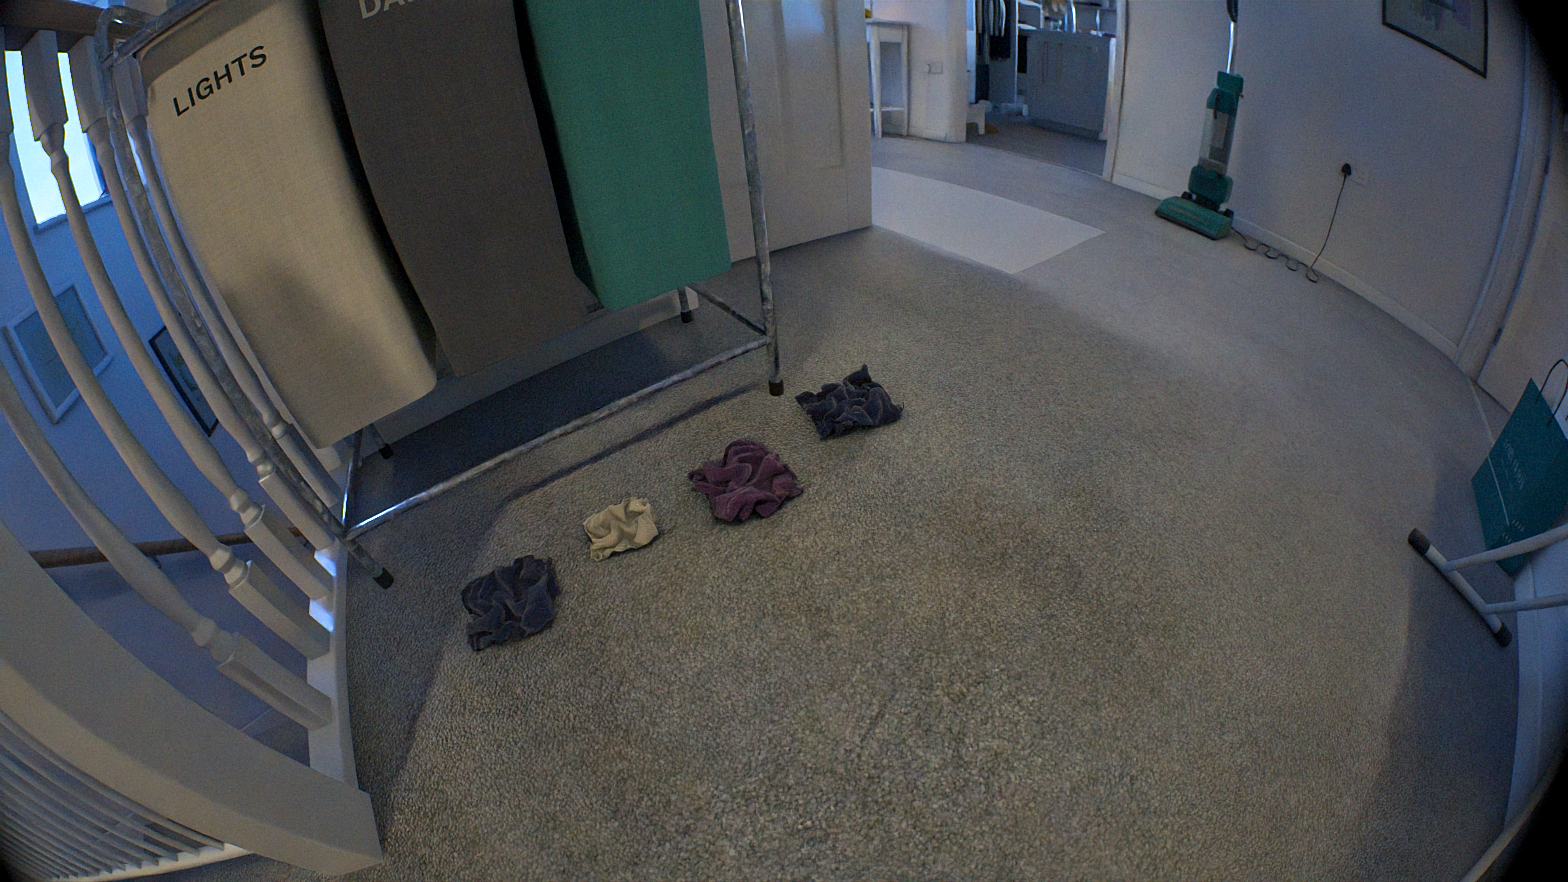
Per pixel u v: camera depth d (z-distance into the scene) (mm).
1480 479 312
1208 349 841
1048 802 339
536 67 483
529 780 407
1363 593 356
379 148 381
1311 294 1039
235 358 507
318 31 307
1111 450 666
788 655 506
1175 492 583
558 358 1023
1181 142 1553
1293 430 621
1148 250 1277
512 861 338
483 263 522
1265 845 212
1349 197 936
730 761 422
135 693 141
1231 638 402
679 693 482
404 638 540
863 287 1149
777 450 753
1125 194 1816
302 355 434
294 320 411
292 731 912
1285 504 514
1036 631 480
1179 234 1411
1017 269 1175
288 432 613
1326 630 351
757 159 606
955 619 510
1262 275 1143
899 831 350
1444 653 207
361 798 352
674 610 562
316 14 297
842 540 615
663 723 457
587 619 560
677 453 772
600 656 521
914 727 426
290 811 240
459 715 461
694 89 539
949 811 356
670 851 354
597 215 570
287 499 562
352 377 483
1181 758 325
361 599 589
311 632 468
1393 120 582
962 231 1398
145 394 912
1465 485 356
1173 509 562
